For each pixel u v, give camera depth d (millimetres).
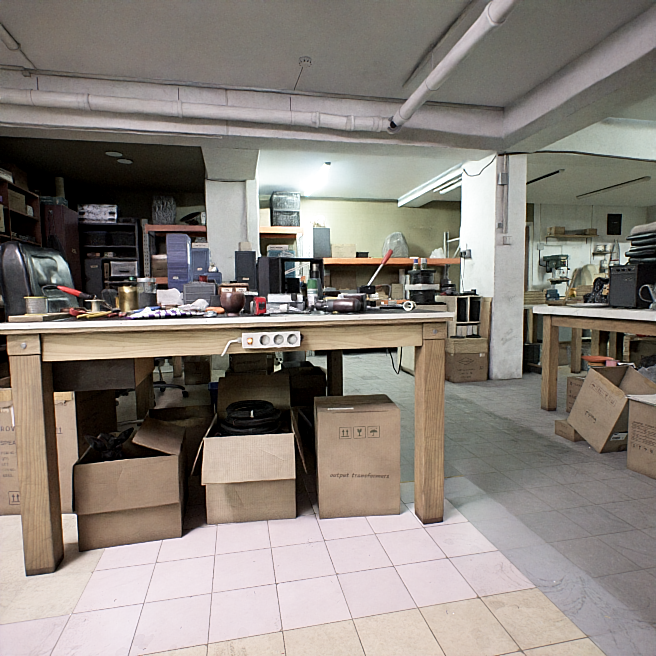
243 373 3825
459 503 1890
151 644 1152
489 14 2329
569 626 1193
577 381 3165
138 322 1422
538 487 2032
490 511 1818
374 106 3961
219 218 5164
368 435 1763
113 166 4989
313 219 6350
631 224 7907
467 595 1320
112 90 3515
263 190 6258
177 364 4820
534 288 7599
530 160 4582
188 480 2162
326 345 1593
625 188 6451
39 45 3044
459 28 2915
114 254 5840
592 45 3142
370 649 1126
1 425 1807
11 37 2906
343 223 6823
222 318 1476
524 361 4961
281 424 1975
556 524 1711
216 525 1739
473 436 2754
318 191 6368
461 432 2835
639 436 2160
